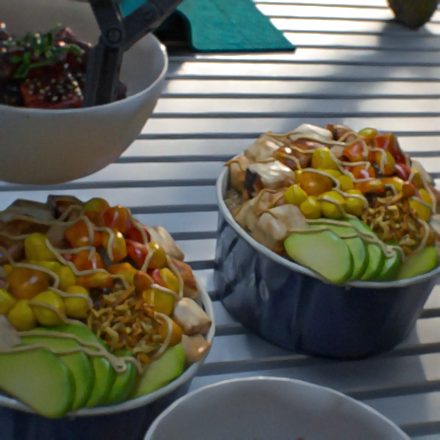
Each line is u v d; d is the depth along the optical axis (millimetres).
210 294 727
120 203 795
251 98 983
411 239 665
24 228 586
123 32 572
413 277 663
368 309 664
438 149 959
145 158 857
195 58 1021
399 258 654
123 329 536
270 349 689
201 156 874
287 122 948
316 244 651
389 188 684
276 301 671
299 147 725
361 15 1187
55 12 665
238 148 894
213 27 1077
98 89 577
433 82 1087
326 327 672
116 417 530
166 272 587
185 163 859
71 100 584
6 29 628
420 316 758
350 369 687
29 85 592
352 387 673
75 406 511
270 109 962
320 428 571
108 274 551
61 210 602
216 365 669
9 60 592
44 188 800
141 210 798
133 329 535
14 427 525
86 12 662
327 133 742
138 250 575
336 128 742
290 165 712
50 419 520
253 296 682
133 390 535
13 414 519
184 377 547
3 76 593
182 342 562
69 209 600
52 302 541
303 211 674
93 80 572
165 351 551
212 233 788
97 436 535
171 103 937
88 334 537
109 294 550
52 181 587
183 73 989
